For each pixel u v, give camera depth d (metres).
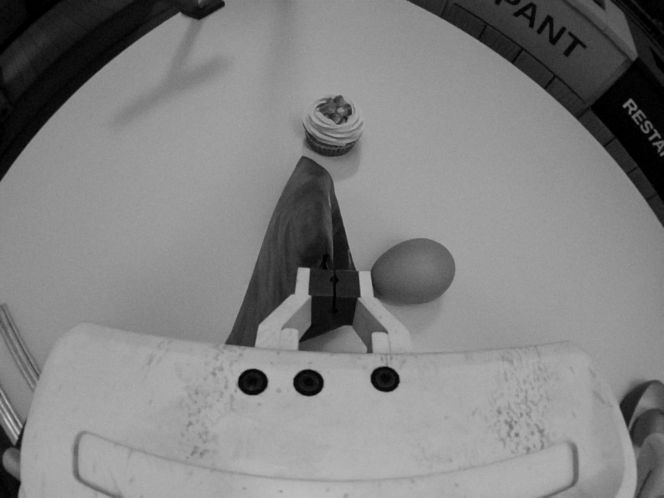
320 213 0.173
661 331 0.321
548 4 0.364
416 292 0.252
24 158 0.299
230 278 0.288
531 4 0.391
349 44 0.396
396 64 0.391
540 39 0.443
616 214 0.370
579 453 0.057
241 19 0.399
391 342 0.100
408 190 0.332
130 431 0.059
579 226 0.350
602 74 0.389
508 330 0.299
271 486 0.057
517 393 0.076
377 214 0.320
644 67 0.289
